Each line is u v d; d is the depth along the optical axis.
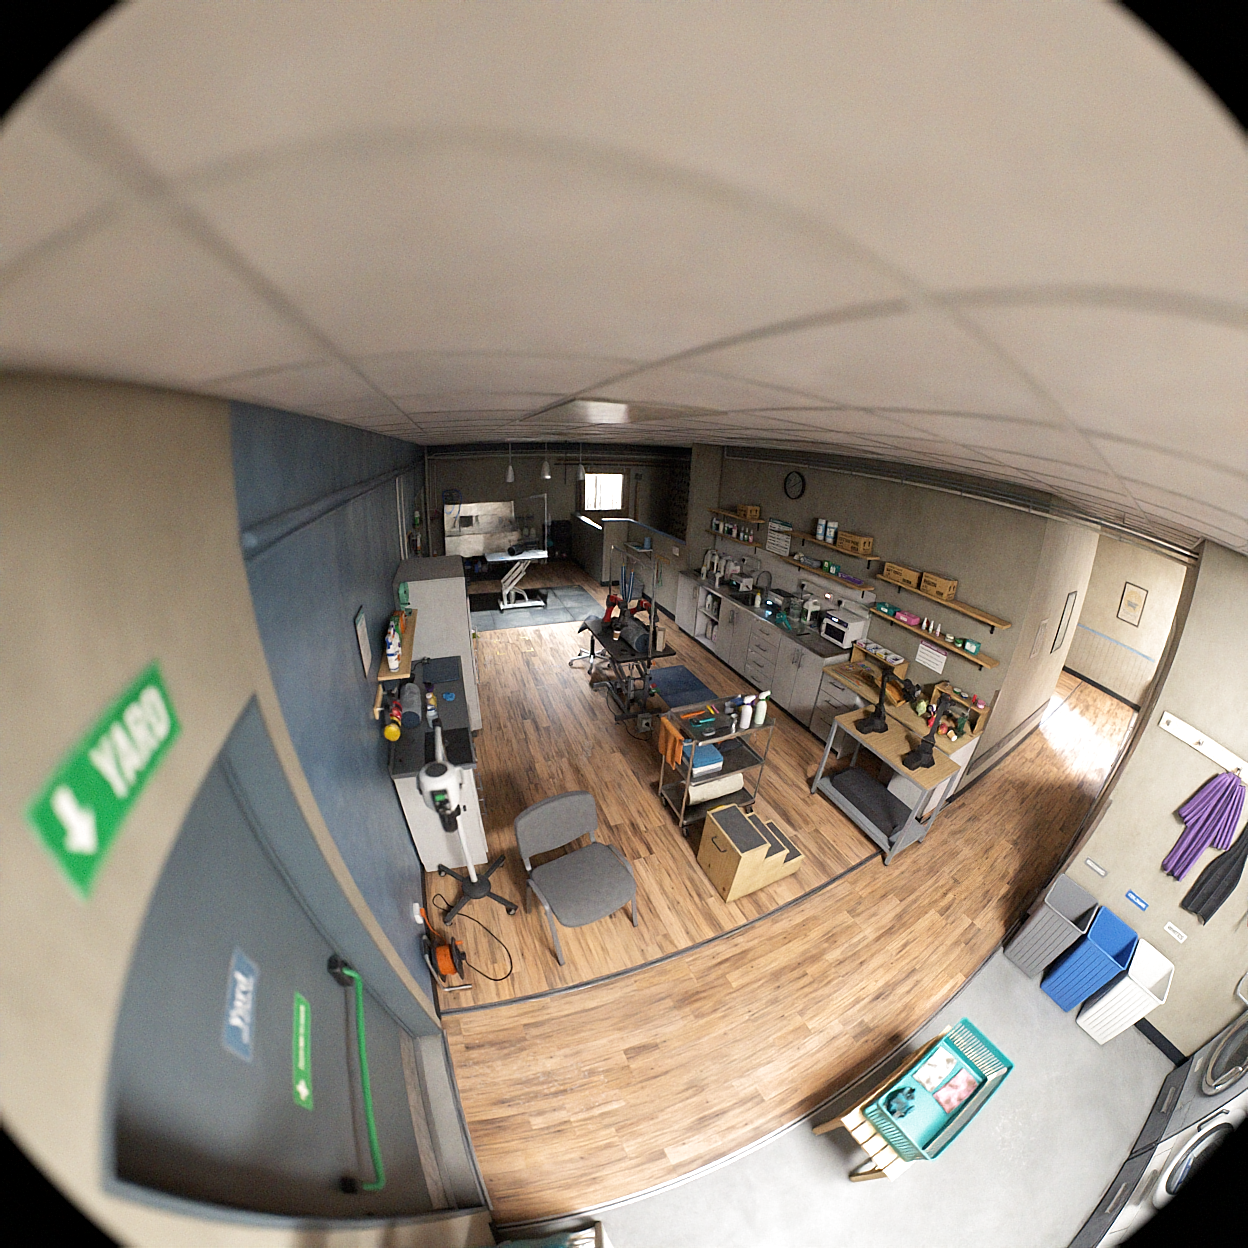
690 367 0.811
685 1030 1.660
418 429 2.738
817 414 1.296
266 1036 0.512
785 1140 1.019
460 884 2.483
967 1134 0.715
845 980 1.825
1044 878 2.090
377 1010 1.226
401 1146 0.730
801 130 0.120
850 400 0.922
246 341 0.379
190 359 0.362
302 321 0.373
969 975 1.619
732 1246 0.528
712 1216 0.695
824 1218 0.570
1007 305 0.220
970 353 0.377
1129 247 0.074
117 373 0.273
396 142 0.125
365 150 0.122
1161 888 0.921
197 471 0.559
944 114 0.072
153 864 0.324
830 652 3.894
